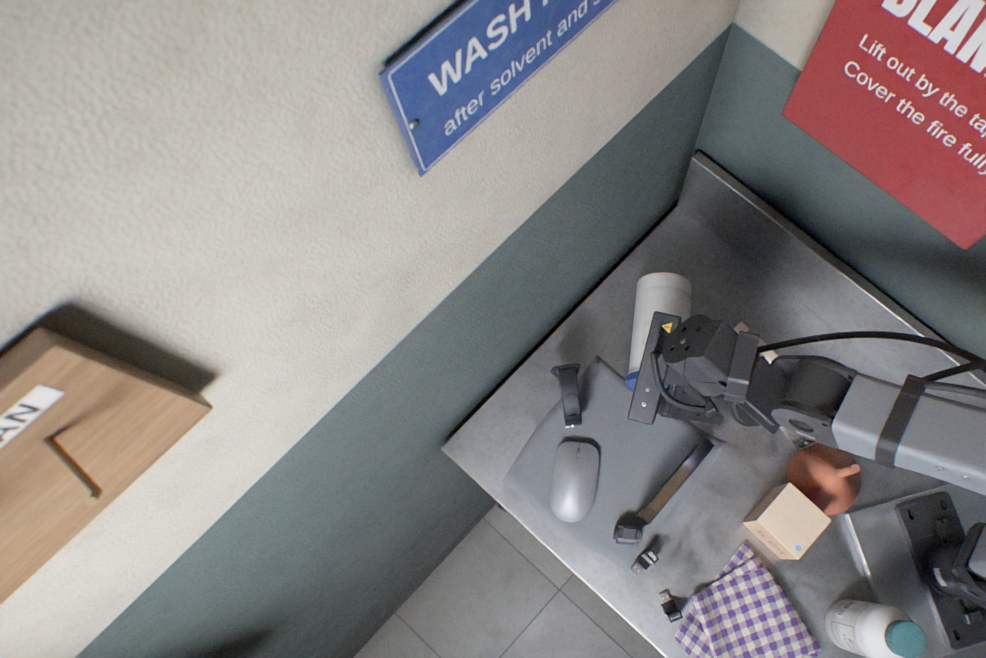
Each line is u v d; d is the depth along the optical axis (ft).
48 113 0.714
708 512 2.775
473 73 1.216
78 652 1.615
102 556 1.401
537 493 2.777
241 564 2.050
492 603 5.416
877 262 2.528
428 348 2.033
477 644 5.336
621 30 1.586
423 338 1.948
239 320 1.214
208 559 1.832
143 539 1.485
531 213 1.932
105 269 0.908
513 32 1.224
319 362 1.559
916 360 2.718
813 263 2.712
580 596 5.444
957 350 1.780
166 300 1.037
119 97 0.761
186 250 0.998
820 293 2.843
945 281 2.346
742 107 2.400
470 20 1.108
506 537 5.550
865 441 1.716
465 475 3.798
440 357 2.168
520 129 1.539
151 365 1.113
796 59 2.062
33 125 0.711
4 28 0.632
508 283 2.187
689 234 3.092
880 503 2.798
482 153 1.481
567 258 2.494
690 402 2.378
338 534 2.641
